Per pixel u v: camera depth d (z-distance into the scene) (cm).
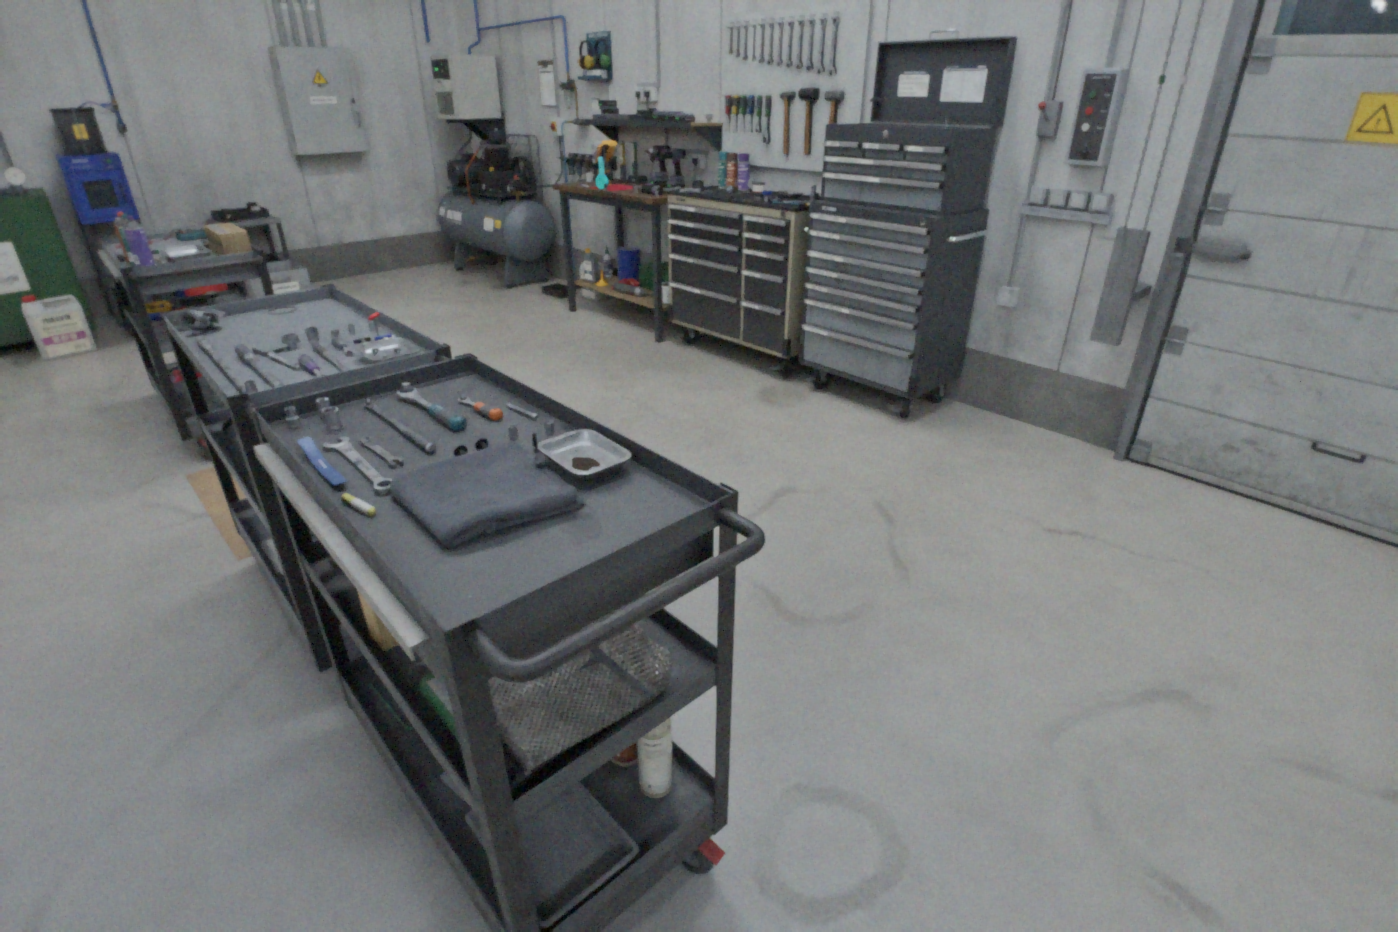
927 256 301.7
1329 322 241.3
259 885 138.3
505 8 550.0
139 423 340.1
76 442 320.7
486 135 617.6
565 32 500.1
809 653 200.1
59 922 130.0
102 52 460.9
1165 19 252.1
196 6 486.6
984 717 178.9
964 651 200.7
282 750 168.2
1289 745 169.5
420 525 101.6
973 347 351.7
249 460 146.1
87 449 314.2
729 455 311.1
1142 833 149.3
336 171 587.3
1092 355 310.5
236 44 510.4
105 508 268.1
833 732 174.9
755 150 409.5
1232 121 243.6
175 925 130.6
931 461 306.7
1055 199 296.8
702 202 390.5
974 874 141.8
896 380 333.7
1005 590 225.9
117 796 155.4
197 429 294.9
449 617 83.6
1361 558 241.0
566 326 486.0
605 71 482.6
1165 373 286.1
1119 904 135.7
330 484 112.2
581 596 88.0
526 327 483.8
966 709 181.4
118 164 457.6
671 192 405.7
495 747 86.1
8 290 419.7
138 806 153.4
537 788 94.8
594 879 120.9
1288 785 159.3
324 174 581.8
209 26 495.7
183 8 482.1
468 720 81.5
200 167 521.8
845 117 359.7
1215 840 147.4
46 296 433.5
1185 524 261.2
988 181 319.8
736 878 141.4
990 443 323.1
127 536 250.8
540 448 117.4
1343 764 164.1
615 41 470.5
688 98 438.8
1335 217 231.2
